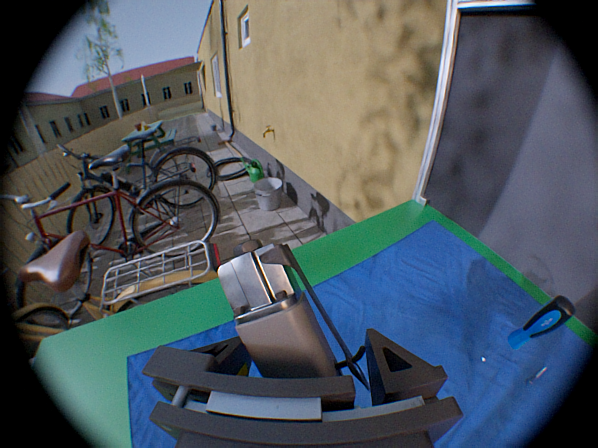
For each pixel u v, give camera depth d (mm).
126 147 852
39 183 1077
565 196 279
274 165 2363
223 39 2512
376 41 693
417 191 707
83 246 367
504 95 338
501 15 245
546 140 287
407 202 713
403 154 850
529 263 395
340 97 1055
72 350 244
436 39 486
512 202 416
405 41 587
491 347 285
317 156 1497
